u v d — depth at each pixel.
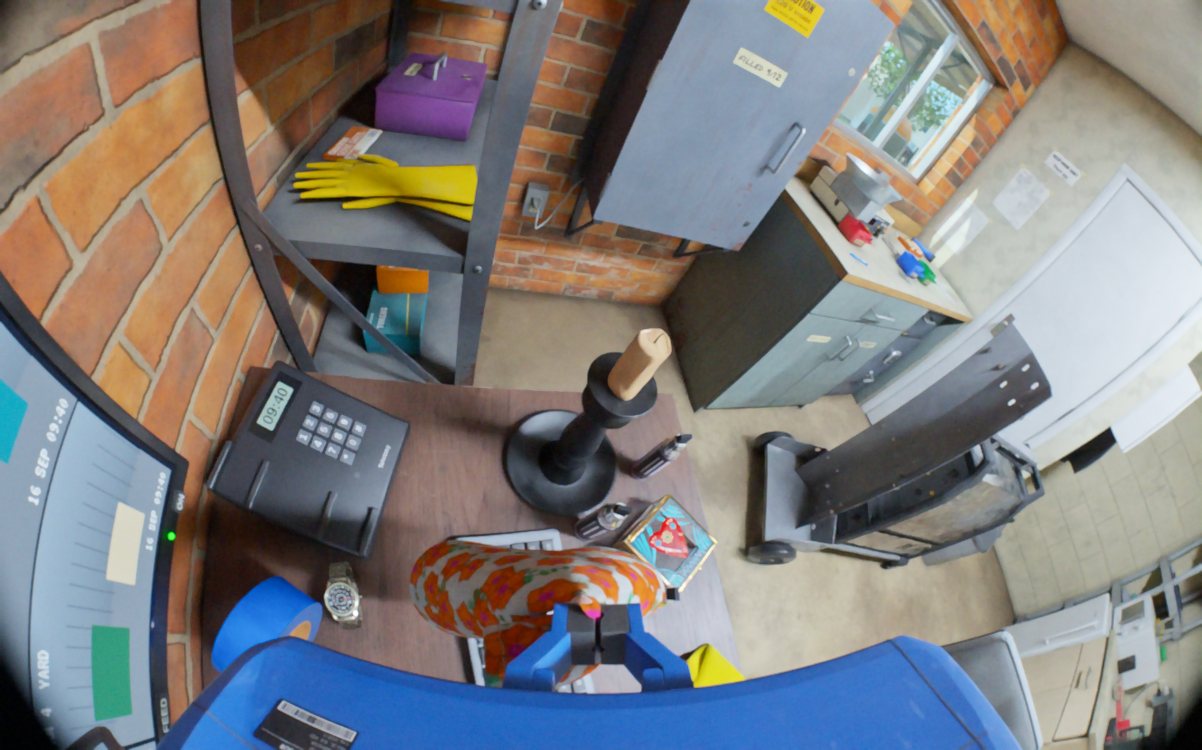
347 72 0.586
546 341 1.582
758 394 1.545
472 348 0.646
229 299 0.359
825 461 1.329
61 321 0.098
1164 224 0.517
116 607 0.072
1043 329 1.123
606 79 1.027
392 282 0.735
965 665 0.417
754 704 0.062
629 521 0.507
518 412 0.554
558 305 1.730
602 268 1.684
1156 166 0.502
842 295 1.059
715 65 0.796
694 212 1.171
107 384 0.149
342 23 0.479
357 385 0.479
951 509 0.935
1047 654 0.717
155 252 0.207
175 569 0.195
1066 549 1.228
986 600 1.429
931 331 1.684
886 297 1.118
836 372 1.543
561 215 1.421
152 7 0.104
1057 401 1.021
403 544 0.381
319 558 0.326
